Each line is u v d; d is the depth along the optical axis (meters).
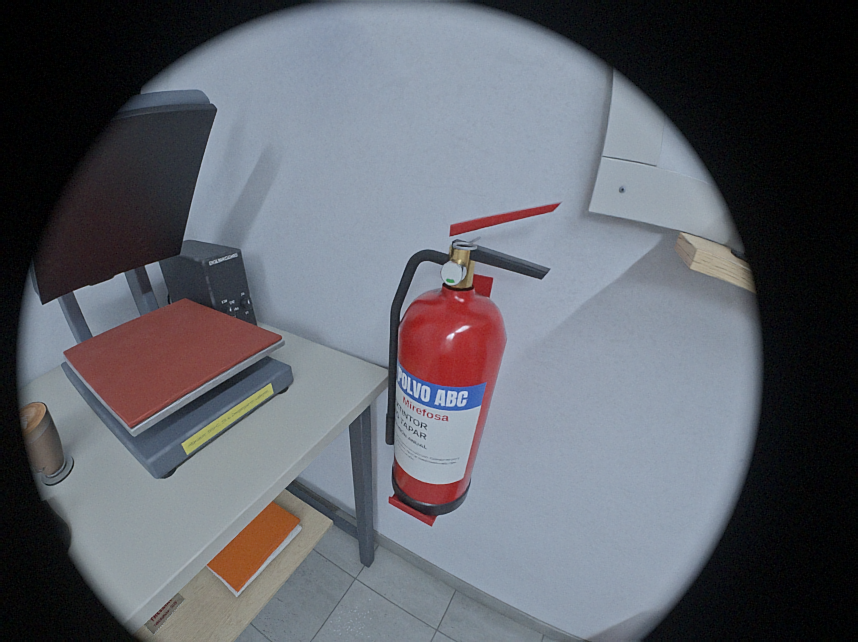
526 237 0.418
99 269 0.446
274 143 0.551
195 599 0.772
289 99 0.491
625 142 0.288
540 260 0.423
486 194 0.418
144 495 0.387
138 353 0.464
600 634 0.742
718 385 0.365
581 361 0.458
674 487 0.461
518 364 0.515
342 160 0.501
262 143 0.564
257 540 0.877
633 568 0.581
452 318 0.374
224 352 0.469
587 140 0.328
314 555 1.083
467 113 0.379
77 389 0.508
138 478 0.408
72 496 0.371
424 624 0.910
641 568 0.570
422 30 0.348
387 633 0.888
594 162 0.336
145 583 0.298
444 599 0.971
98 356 0.455
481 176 0.410
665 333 0.379
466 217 0.447
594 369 0.453
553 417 0.526
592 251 0.383
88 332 0.529
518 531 0.710
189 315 0.571
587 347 0.444
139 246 0.475
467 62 0.346
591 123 0.317
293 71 0.461
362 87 0.425
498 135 0.374
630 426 0.460
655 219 0.308
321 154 0.515
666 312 0.367
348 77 0.427
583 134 0.327
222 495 0.397
